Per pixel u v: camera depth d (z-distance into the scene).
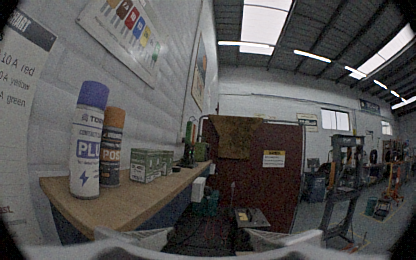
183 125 1.008
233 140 1.368
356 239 0.712
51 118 0.155
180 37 0.817
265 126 1.379
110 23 0.255
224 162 1.375
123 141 0.413
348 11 1.120
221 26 2.858
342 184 2.669
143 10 0.375
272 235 0.085
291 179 1.245
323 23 1.783
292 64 3.833
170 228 0.134
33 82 0.097
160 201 0.227
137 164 0.311
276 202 1.219
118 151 0.246
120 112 0.250
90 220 0.097
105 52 0.281
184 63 0.976
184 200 0.391
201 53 1.487
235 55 4.028
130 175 0.307
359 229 0.880
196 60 1.290
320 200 2.727
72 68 0.190
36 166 0.110
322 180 2.833
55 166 0.160
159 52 0.577
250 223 0.594
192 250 0.534
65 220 0.109
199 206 1.005
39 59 0.097
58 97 0.168
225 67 4.535
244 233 0.129
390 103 3.016
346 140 1.250
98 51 0.254
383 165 2.449
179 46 0.827
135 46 0.398
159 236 0.097
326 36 2.195
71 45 0.167
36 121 0.117
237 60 4.027
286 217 1.165
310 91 4.016
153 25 0.473
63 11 0.103
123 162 0.410
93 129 0.163
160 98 0.666
